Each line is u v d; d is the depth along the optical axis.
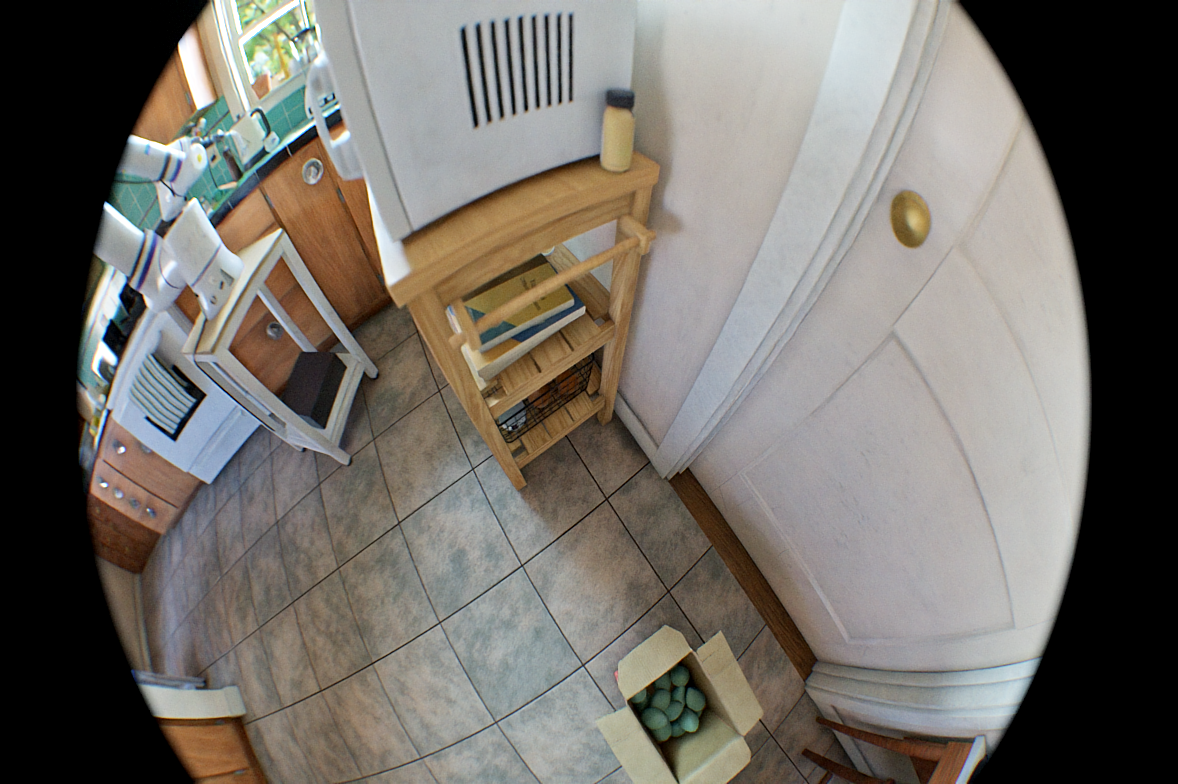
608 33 0.240
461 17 0.157
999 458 0.137
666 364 0.736
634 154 0.411
